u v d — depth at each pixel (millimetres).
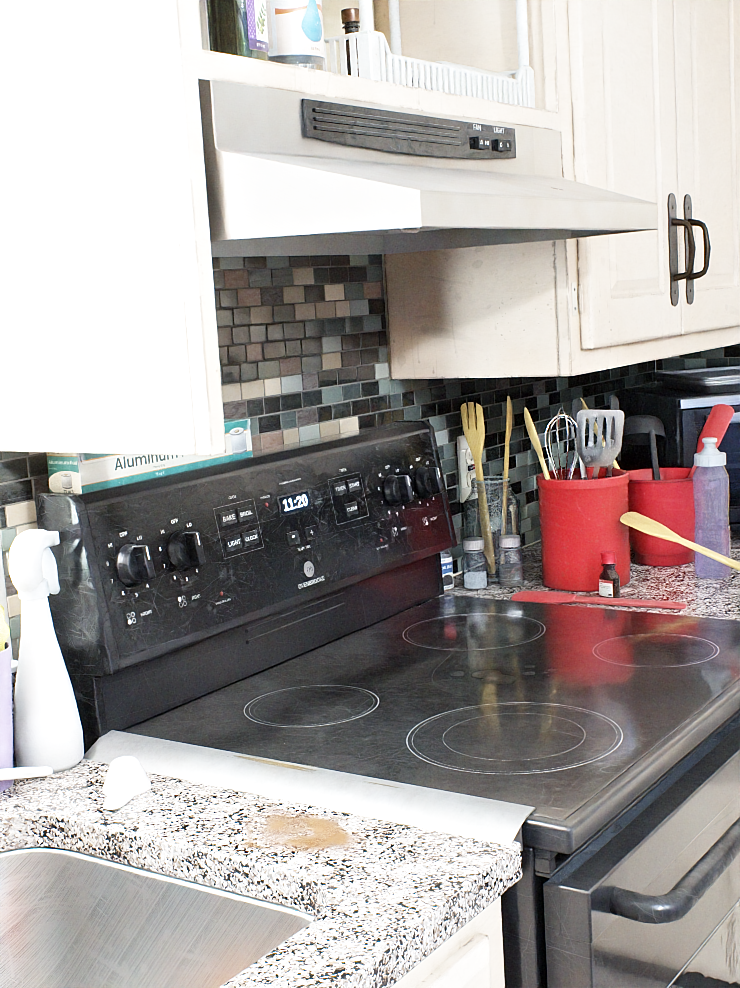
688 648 1728
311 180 1281
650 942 1315
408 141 1568
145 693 1574
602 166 1986
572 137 1945
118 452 1378
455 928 1102
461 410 2244
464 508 2356
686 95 2253
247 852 1209
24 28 1360
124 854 1279
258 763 1391
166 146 1279
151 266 1313
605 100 1998
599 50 1965
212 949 1222
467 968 1140
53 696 1437
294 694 1632
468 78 1753
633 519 2126
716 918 1473
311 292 1966
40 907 1338
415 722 1498
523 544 2546
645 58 2107
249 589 1689
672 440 2485
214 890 1217
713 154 2370
